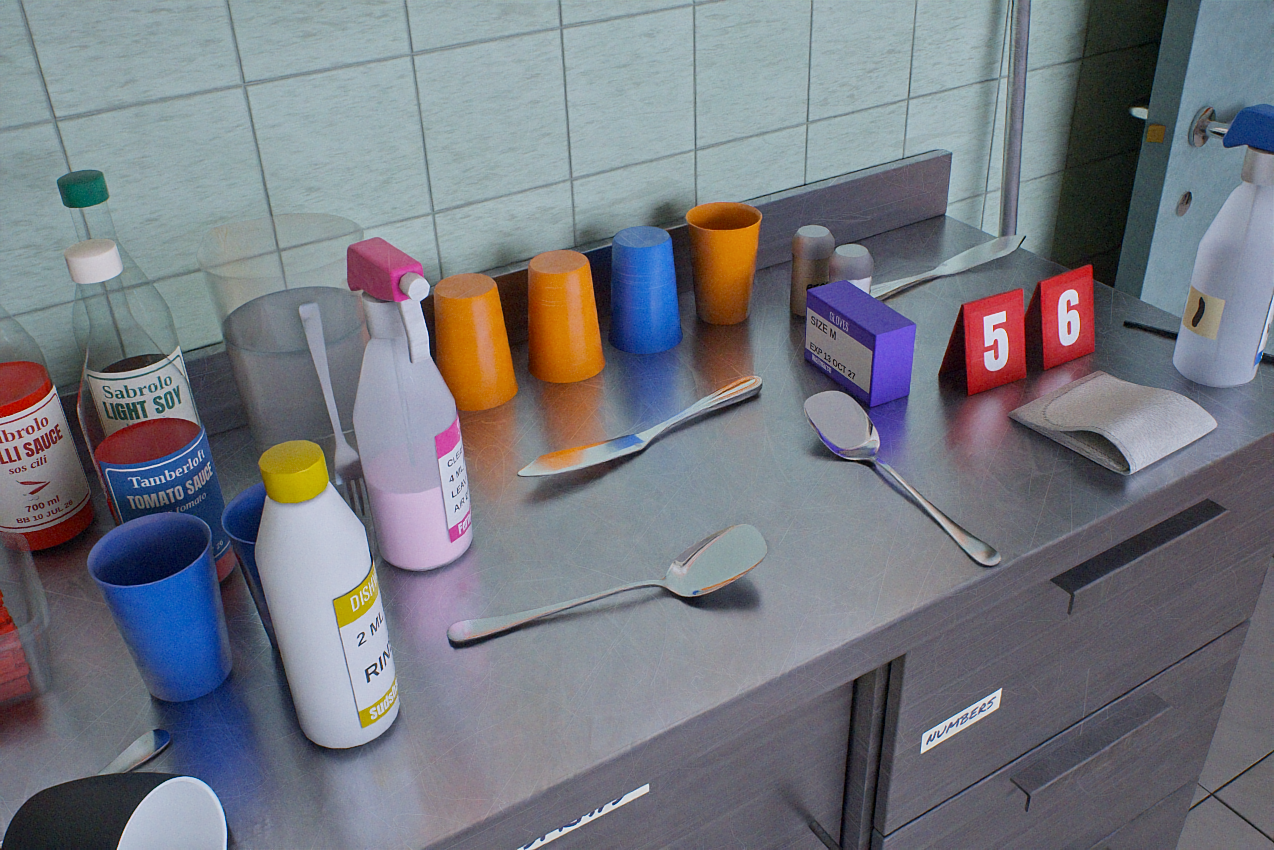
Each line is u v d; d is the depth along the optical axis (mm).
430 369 831
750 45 1217
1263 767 1828
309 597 669
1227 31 1361
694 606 848
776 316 1234
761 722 796
